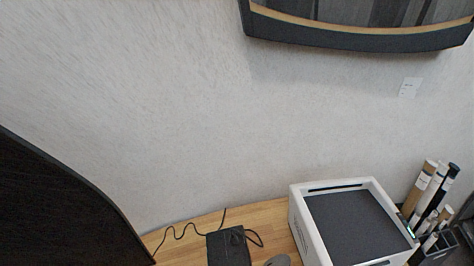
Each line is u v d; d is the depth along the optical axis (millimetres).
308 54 445
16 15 370
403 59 520
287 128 687
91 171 521
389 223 690
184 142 572
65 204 323
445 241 1199
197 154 646
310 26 389
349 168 966
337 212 702
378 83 556
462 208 1677
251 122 616
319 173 947
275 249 821
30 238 364
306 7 374
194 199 831
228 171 778
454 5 469
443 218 1203
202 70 413
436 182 1032
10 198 310
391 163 994
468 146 951
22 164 280
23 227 346
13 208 321
